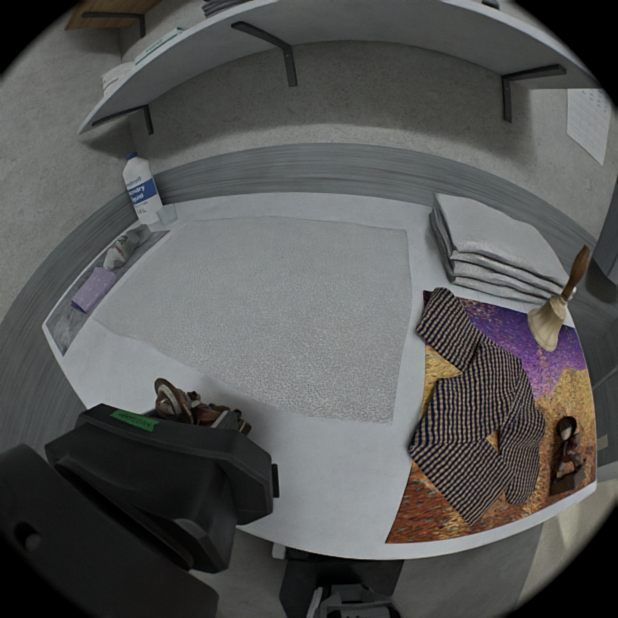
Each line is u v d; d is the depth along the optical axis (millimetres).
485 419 140
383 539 95
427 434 144
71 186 358
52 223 336
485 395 154
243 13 76
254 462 81
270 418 193
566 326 172
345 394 196
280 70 308
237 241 405
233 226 453
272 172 550
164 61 160
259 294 300
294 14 96
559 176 172
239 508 71
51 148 199
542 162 192
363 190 514
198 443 78
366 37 168
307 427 184
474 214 288
